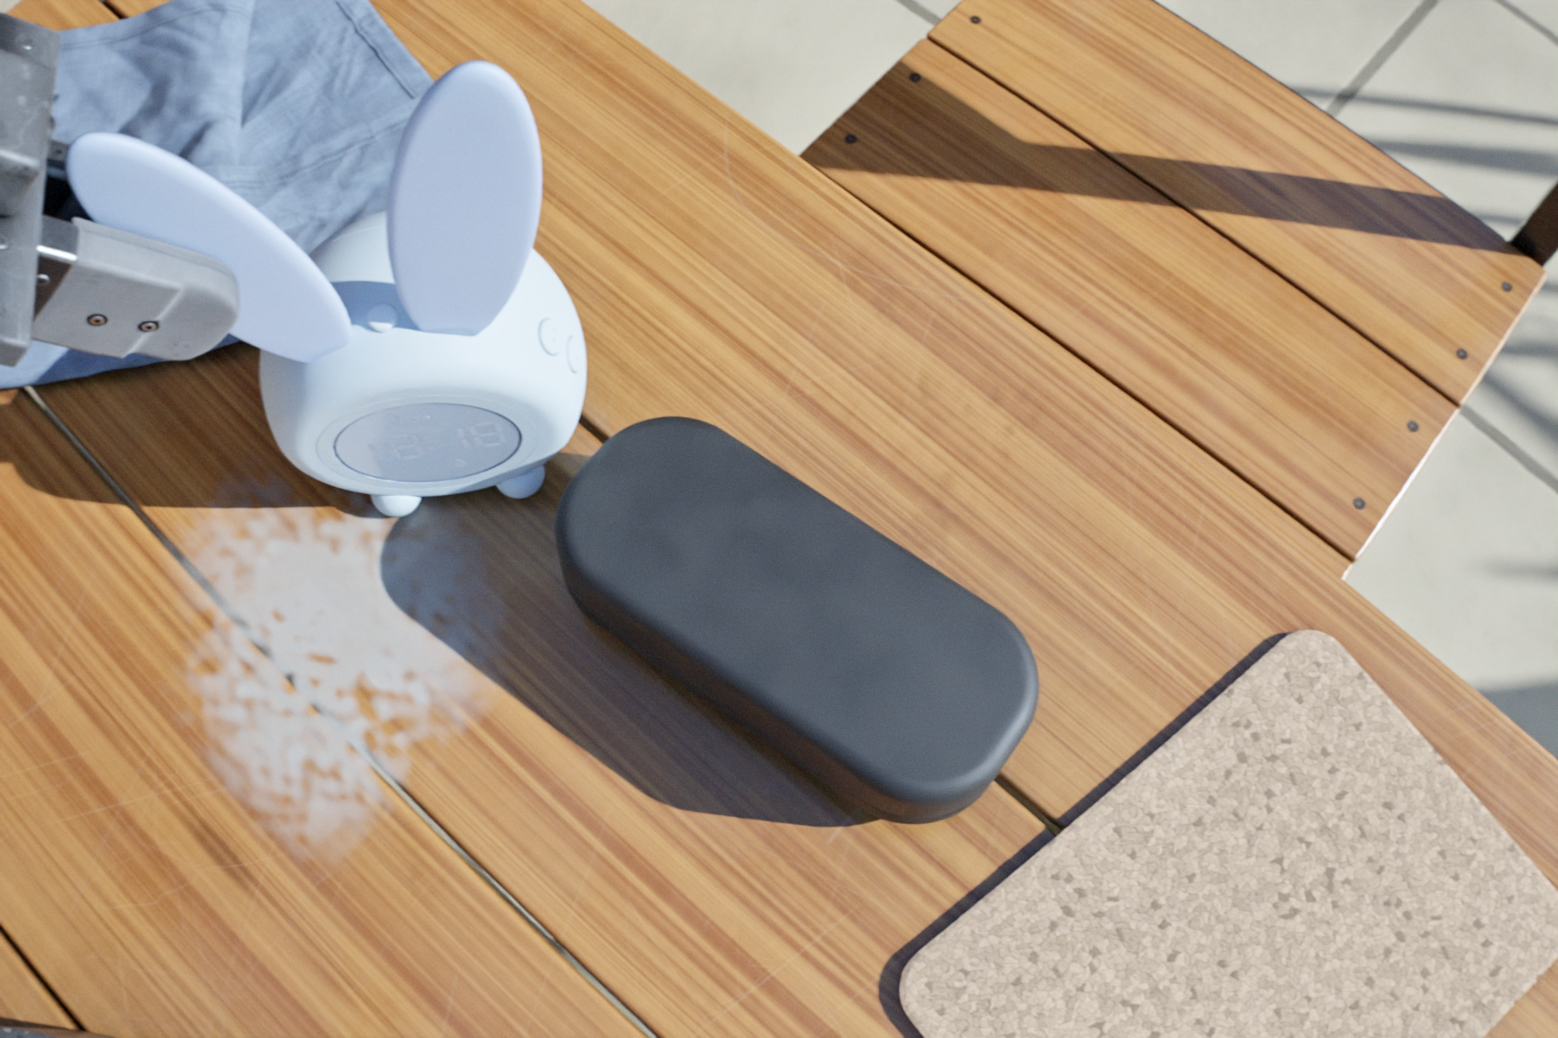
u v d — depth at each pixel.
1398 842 0.436
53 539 0.475
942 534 0.476
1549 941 0.424
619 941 0.431
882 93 0.863
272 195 0.518
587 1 1.447
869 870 0.438
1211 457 0.785
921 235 0.827
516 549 0.474
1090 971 0.423
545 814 0.444
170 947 0.428
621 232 0.516
